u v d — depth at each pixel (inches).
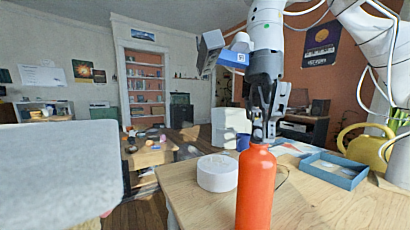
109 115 158.78
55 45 143.43
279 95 9.31
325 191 19.58
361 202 17.99
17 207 3.04
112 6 120.57
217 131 112.77
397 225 15.37
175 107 159.53
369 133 56.43
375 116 53.66
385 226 15.12
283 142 38.48
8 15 129.47
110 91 170.68
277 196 18.39
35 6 130.98
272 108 9.53
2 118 121.08
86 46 153.93
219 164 20.83
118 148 6.26
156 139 75.07
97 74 161.94
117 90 174.10
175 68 166.23
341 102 84.13
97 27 155.97
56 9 132.06
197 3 112.45
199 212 15.76
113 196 3.73
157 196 59.41
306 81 98.05
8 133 7.32
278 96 9.32
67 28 145.59
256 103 11.83
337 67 84.33
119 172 4.39
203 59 10.17
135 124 166.15
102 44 160.05
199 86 186.08
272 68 10.35
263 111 10.63
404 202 18.57
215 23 144.00
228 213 15.68
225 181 18.66
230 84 329.30
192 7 117.74
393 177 20.92
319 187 20.36
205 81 189.34
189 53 171.74
